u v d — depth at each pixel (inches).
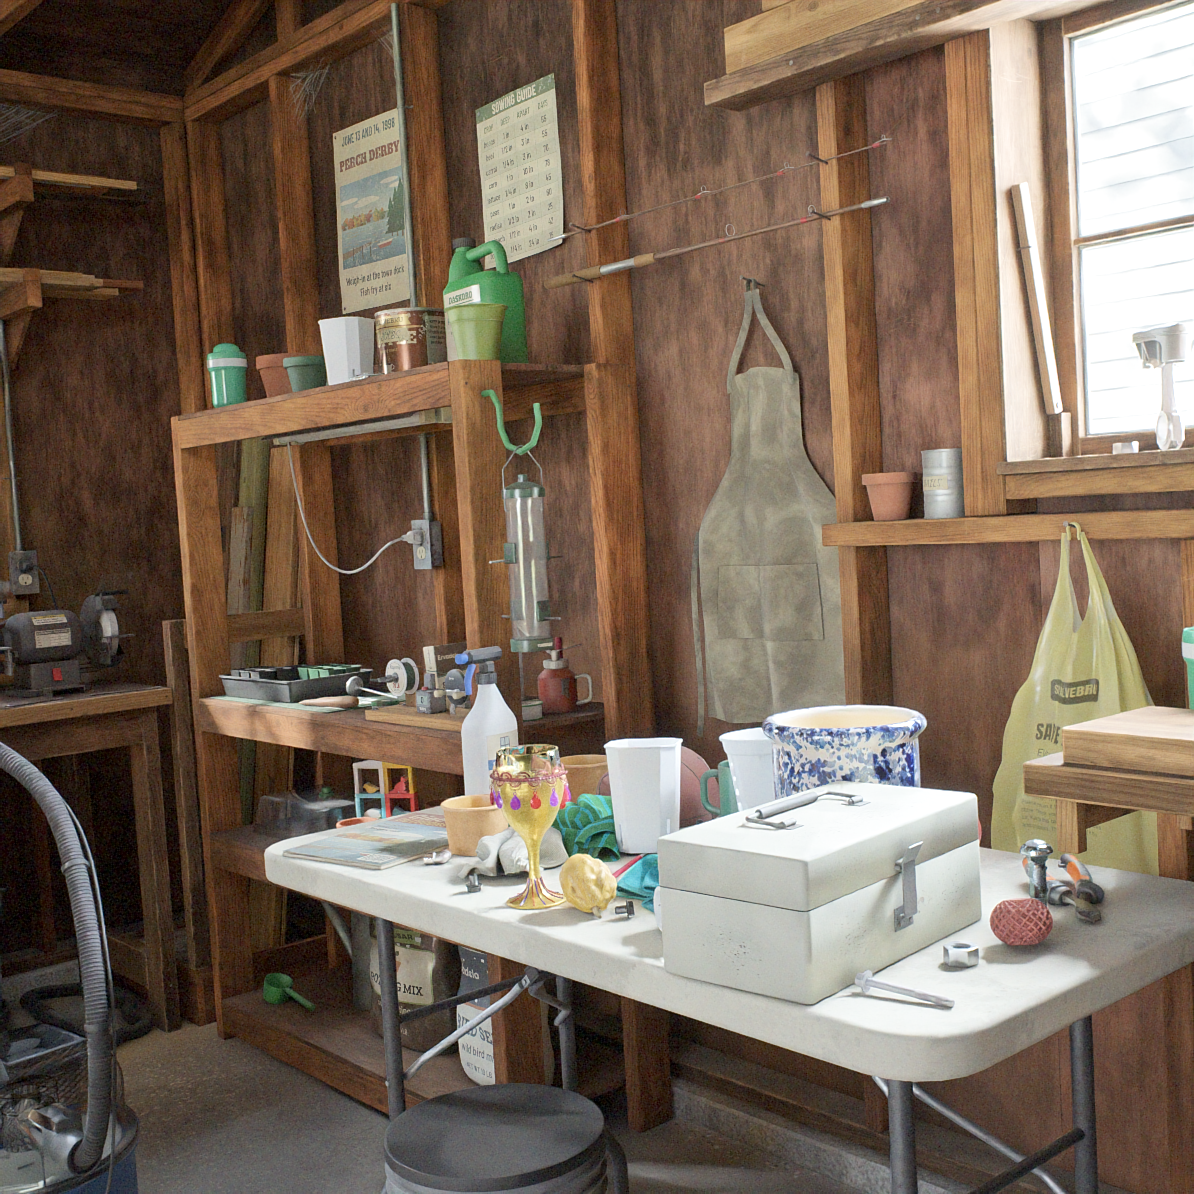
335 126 145.83
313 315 150.31
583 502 121.70
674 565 114.02
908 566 96.96
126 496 162.34
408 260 130.33
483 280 109.43
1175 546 82.72
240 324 164.34
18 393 154.41
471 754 89.77
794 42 91.61
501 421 97.71
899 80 94.24
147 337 163.83
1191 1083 68.88
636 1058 108.98
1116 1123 88.68
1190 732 59.04
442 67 131.47
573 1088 92.09
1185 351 79.17
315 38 140.77
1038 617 89.82
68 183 145.19
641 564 115.88
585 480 121.27
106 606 139.70
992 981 53.45
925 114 92.96
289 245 148.41
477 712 90.23
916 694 97.35
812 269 101.03
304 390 113.67
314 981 138.14
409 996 117.45
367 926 128.37
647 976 57.81
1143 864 77.33
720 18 105.53
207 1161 108.97
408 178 129.91
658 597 115.72
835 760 66.09
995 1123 95.44
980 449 87.96
